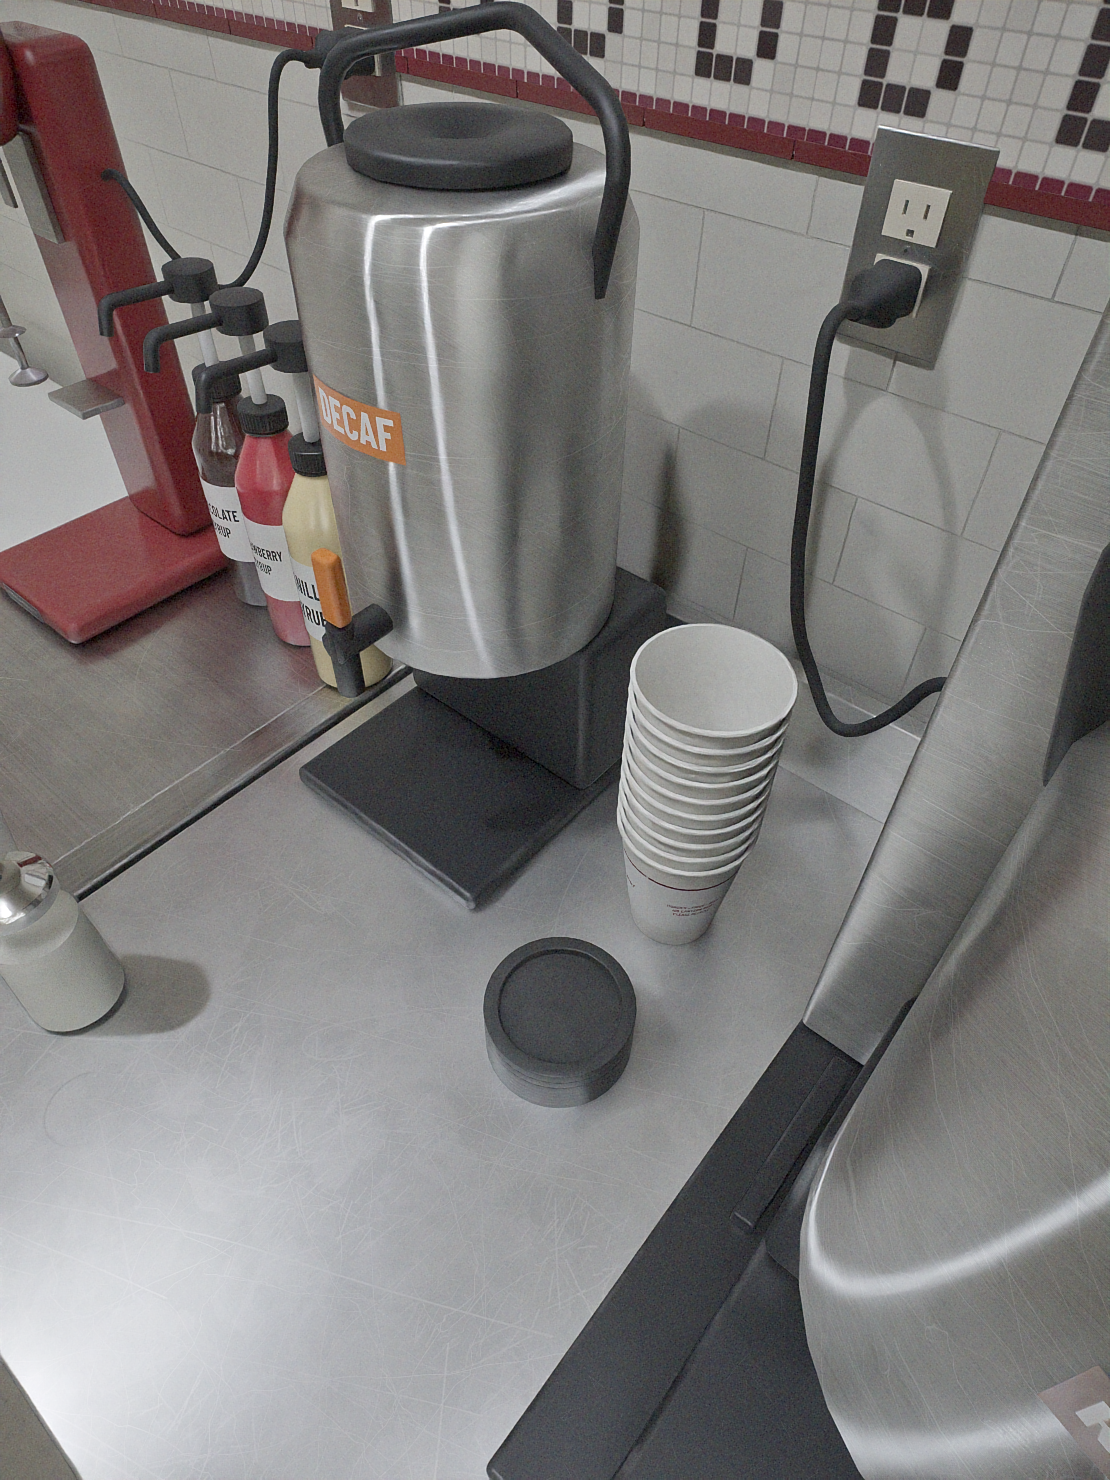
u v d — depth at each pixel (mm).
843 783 751
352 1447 461
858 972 531
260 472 761
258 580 903
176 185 961
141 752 788
